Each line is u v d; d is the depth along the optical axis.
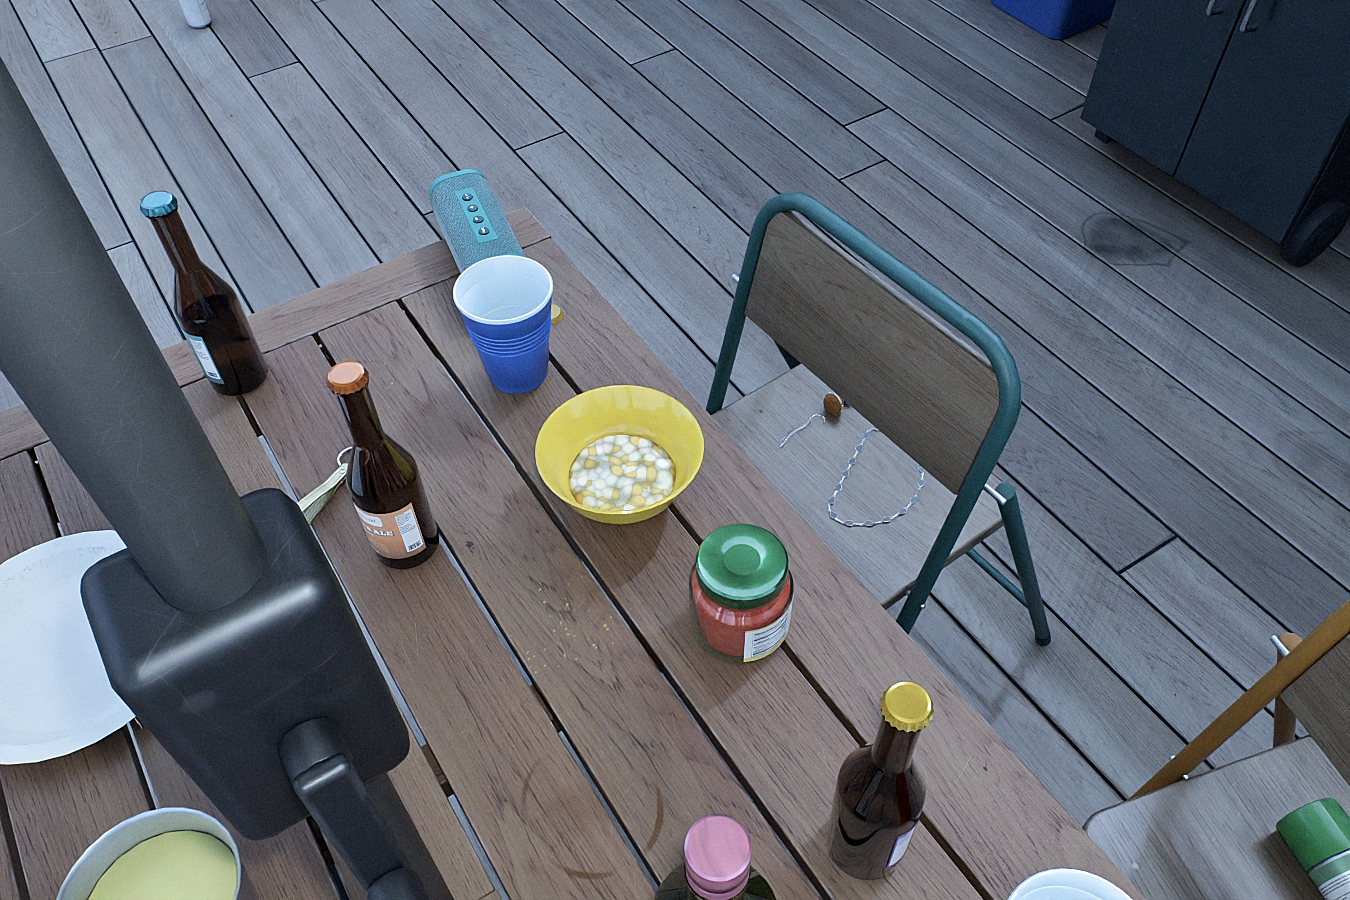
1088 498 1.960
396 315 1.217
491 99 2.815
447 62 2.931
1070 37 2.949
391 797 0.549
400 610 0.971
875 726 0.892
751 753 0.879
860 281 1.232
